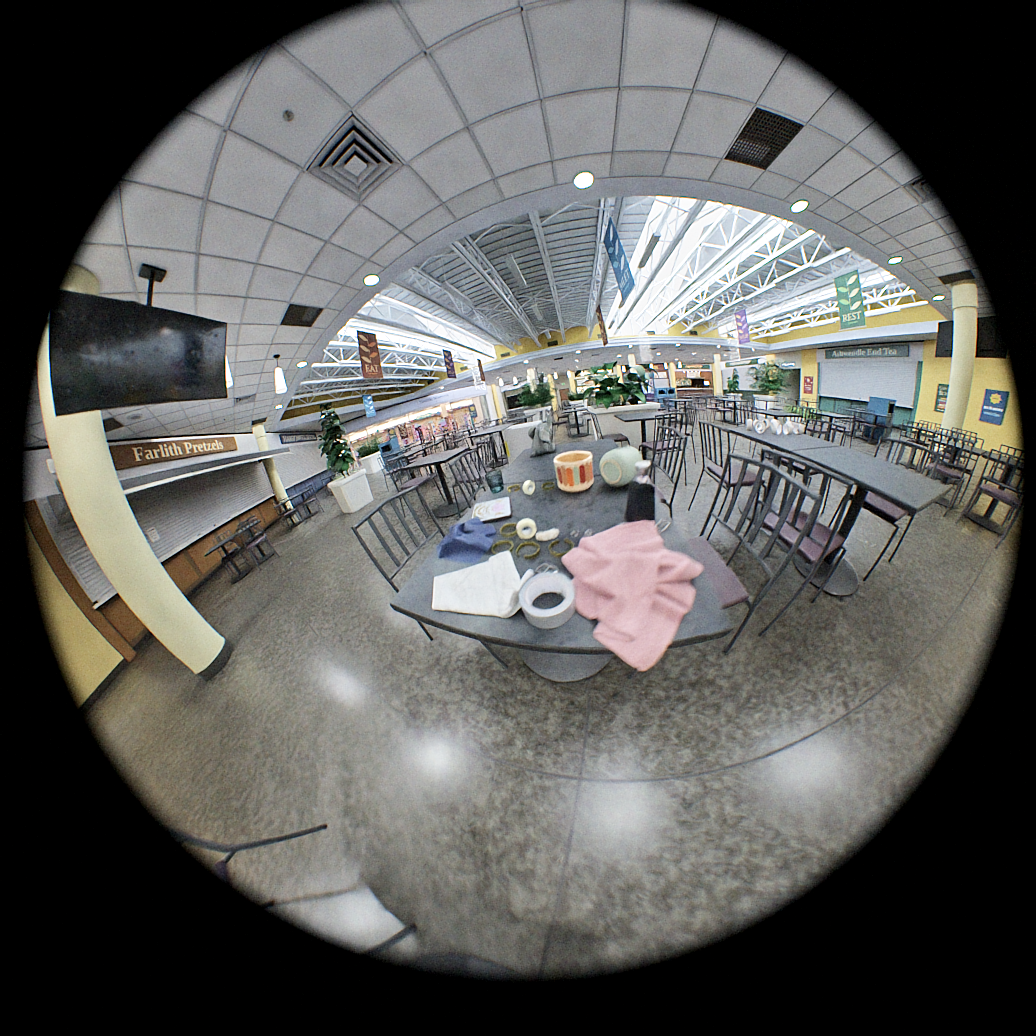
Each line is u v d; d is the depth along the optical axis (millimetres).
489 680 677
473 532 604
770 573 307
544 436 1402
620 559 346
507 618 343
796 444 610
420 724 438
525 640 291
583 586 377
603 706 475
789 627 324
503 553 523
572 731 405
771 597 511
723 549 980
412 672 698
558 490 851
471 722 475
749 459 459
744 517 480
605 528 547
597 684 576
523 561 497
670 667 524
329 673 564
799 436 692
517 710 525
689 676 446
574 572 405
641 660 207
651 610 275
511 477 1125
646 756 232
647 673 545
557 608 300
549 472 1079
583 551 438
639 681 526
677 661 534
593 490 783
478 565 507
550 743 372
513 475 1151
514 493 914
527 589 354
